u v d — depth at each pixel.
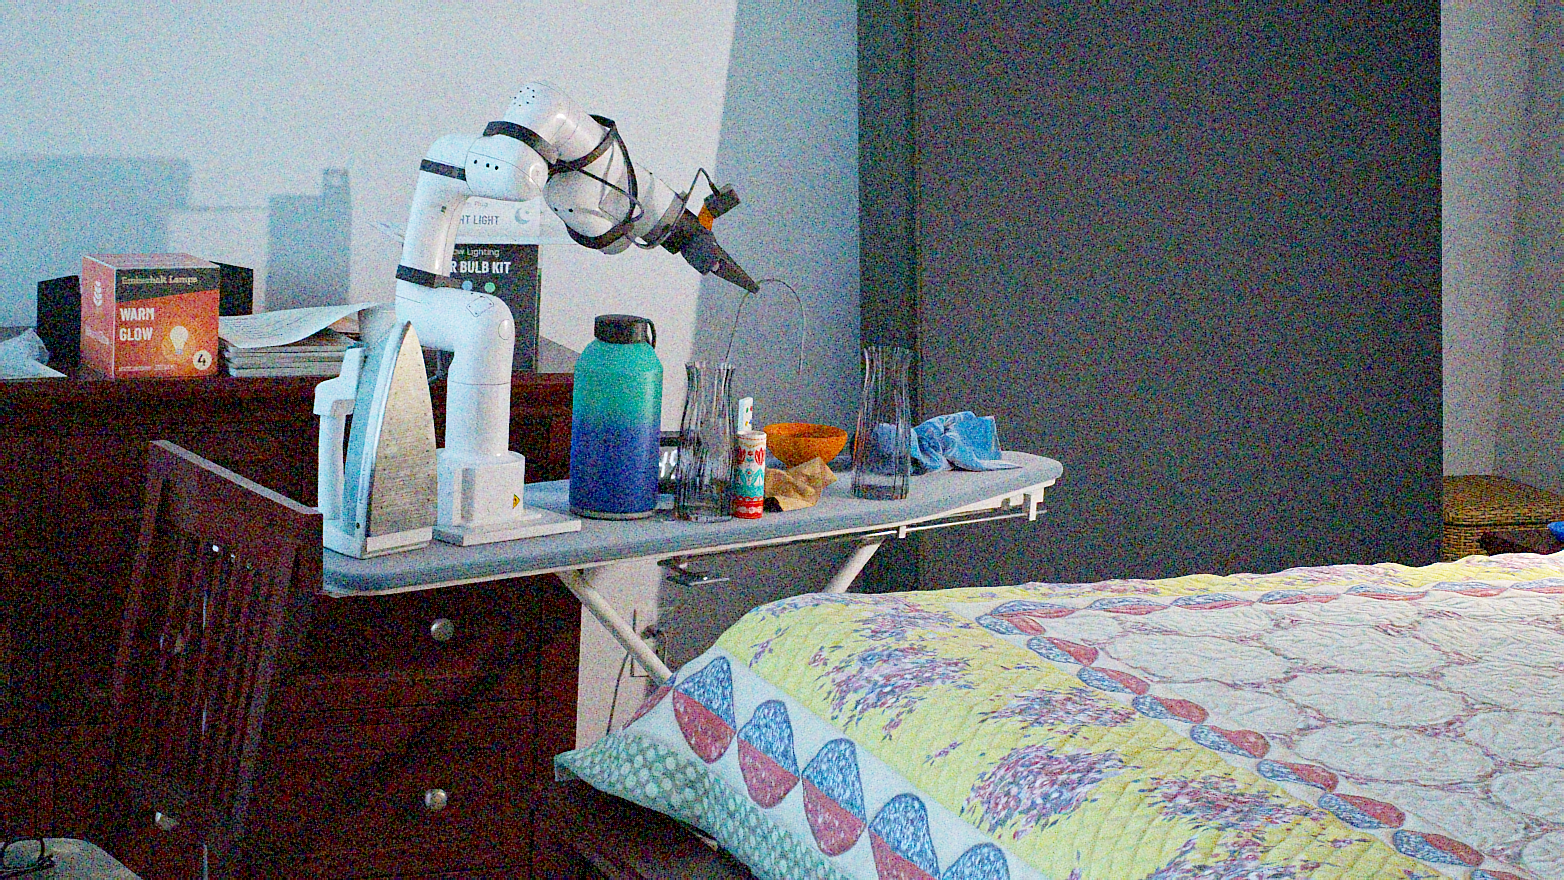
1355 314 5.729
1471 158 6.208
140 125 5.236
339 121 5.359
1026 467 5.119
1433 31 5.778
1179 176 5.589
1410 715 3.652
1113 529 5.555
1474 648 3.958
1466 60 6.167
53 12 5.153
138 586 4.153
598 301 5.584
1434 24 5.778
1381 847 3.171
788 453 4.970
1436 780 3.408
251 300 5.227
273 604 3.847
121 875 4.024
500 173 4.429
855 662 3.810
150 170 5.254
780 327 5.722
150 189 5.259
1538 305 6.212
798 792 3.777
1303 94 5.679
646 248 4.615
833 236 5.731
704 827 4.001
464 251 4.994
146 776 4.111
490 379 4.441
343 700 5.035
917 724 3.620
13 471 4.782
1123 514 5.562
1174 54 5.580
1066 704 3.628
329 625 5.014
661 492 4.790
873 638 3.884
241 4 5.264
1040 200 5.488
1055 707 3.611
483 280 5.009
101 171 5.224
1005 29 5.456
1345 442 5.727
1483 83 6.190
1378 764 3.448
